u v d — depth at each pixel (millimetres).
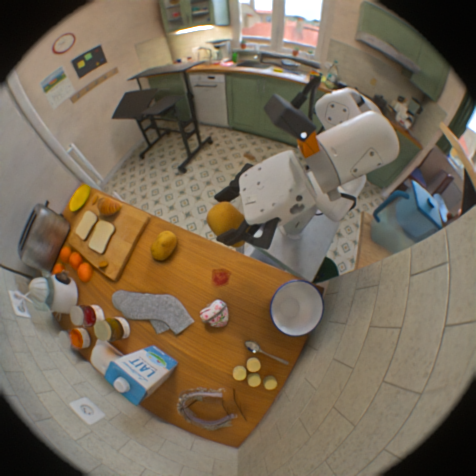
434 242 117
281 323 390
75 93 760
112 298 440
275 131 1737
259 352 389
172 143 1986
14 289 272
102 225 505
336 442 81
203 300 445
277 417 260
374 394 103
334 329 300
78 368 292
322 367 258
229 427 296
